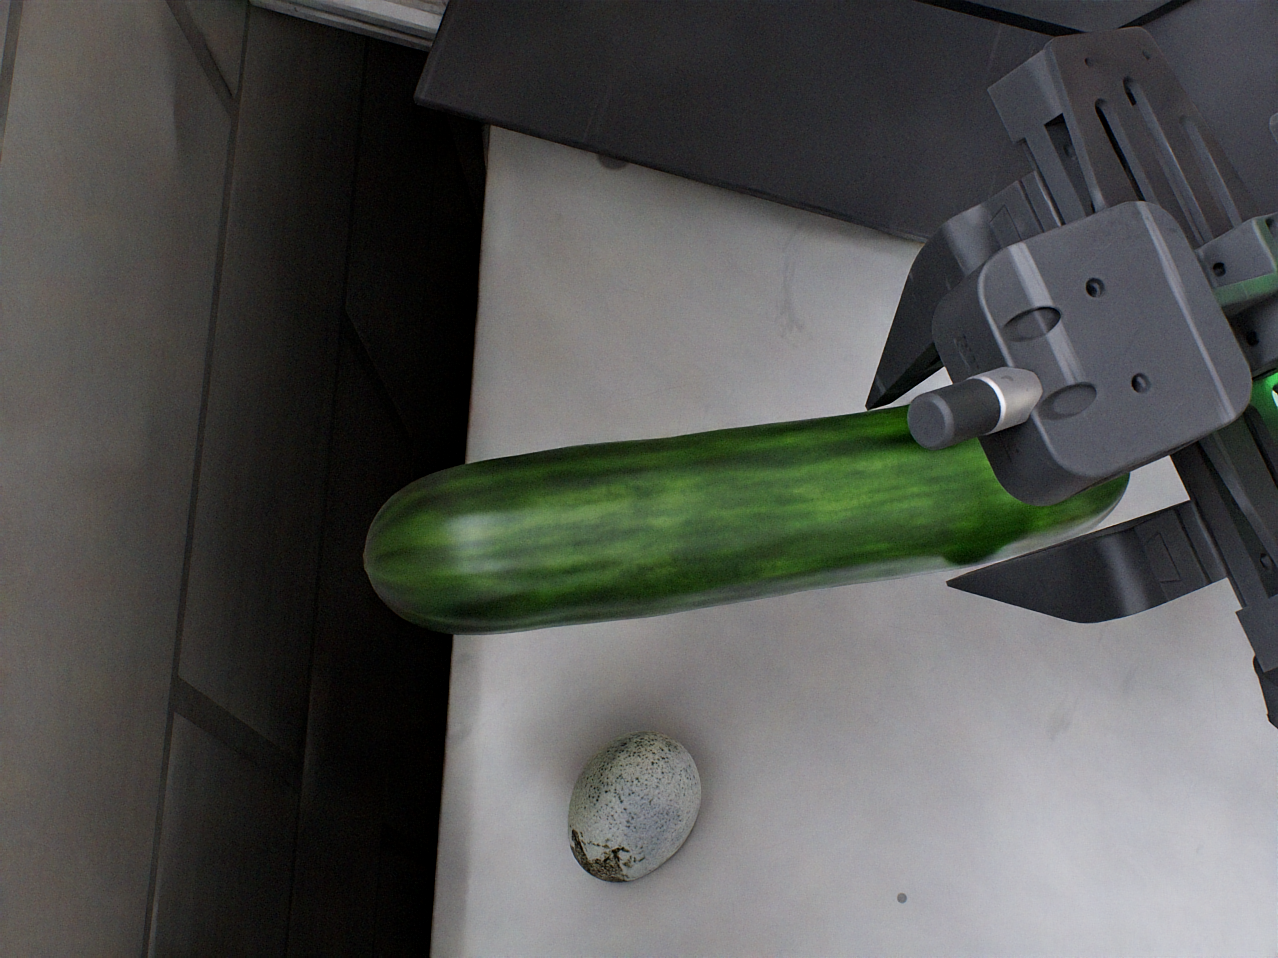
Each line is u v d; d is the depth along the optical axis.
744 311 0.748
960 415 0.366
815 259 0.753
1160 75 0.492
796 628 0.716
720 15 0.752
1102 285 0.392
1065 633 0.712
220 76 0.861
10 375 0.628
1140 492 0.725
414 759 1.412
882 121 0.738
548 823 0.700
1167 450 0.387
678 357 0.744
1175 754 0.700
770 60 0.746
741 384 0.741
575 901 0.692
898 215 0.728
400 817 1.362
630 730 0.708
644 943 0.688
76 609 0.695
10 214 0.624
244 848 0.939
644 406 0.740
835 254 0.753
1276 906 0.685
